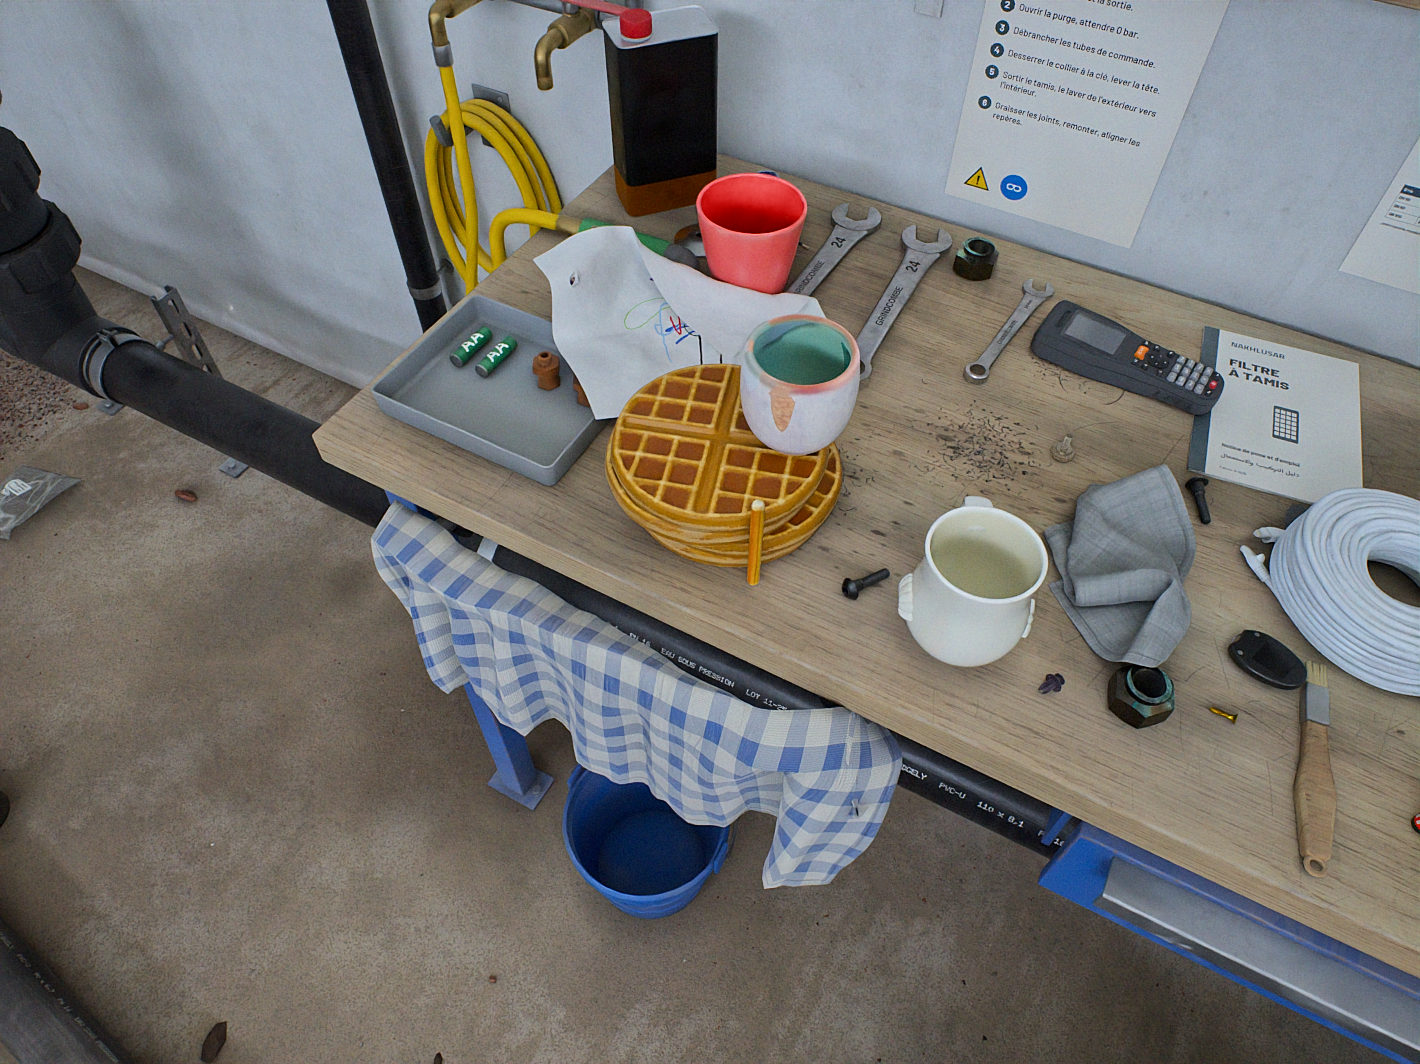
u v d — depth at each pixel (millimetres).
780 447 741
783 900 1427
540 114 1295
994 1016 1331
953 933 1400
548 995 1344
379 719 1604
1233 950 689
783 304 967
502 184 1425
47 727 1588
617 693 797
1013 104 977
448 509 845
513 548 836
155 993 1339
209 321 2216
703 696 756
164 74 1638
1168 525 797
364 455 862
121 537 1834
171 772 1542
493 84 1297
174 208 1936
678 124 1019
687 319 943
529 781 1512
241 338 2186
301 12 1376
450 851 1468
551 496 834
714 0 1057
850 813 778
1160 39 870
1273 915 698
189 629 1708
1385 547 757
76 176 2042
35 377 2104
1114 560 777
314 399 2067
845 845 813
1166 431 888
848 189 1144
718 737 762
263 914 1408
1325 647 724
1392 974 673
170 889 1428
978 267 1007
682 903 1358
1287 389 920
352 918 1406
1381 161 853
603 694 806
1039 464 861
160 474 1932
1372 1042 740
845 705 746
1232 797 670
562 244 927
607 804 1438
